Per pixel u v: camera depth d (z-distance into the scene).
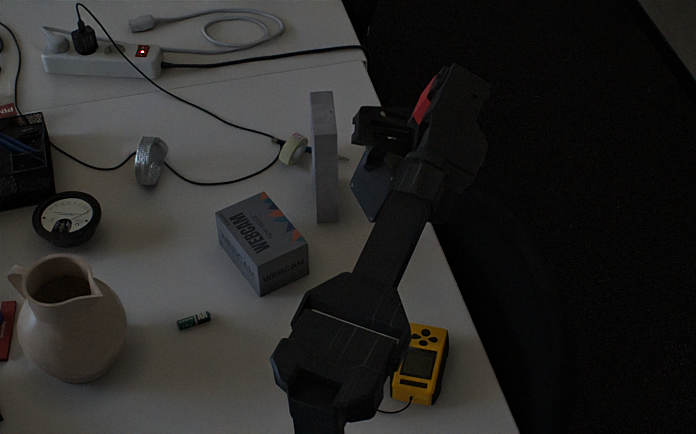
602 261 2.562
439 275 1.535
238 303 1.499
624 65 3.116
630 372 2.327
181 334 1.460
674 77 3.074
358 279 0.924
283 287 1.520
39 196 1.642
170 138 1.753
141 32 1.981
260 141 1.747
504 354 1.494
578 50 3.170
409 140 1.118
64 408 1.374
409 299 1.502
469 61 3.134
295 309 1.491
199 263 1.554
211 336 1.457
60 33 1.981
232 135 1.758
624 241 2.609
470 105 1.011
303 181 1.678
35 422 1.359
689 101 2.995
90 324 1.324
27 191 1.617
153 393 1.390
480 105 1.018
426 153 0.976
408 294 1.509
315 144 1.490
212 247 1.577
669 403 2.268
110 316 1.347
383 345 0.889
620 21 3.275
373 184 1.225
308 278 1.532
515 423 1.354
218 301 1.502
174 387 1.397
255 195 1.556
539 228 2.642
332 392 0.876
